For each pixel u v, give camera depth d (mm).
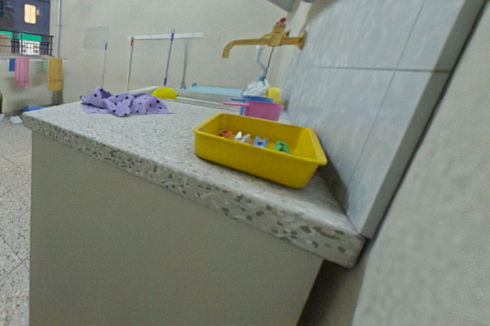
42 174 532
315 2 696
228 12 2115
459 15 142
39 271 603
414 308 131
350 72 281
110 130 433
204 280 288
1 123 3050
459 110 135
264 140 369
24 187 1576
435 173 140
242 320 262
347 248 189
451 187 128
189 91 1073
